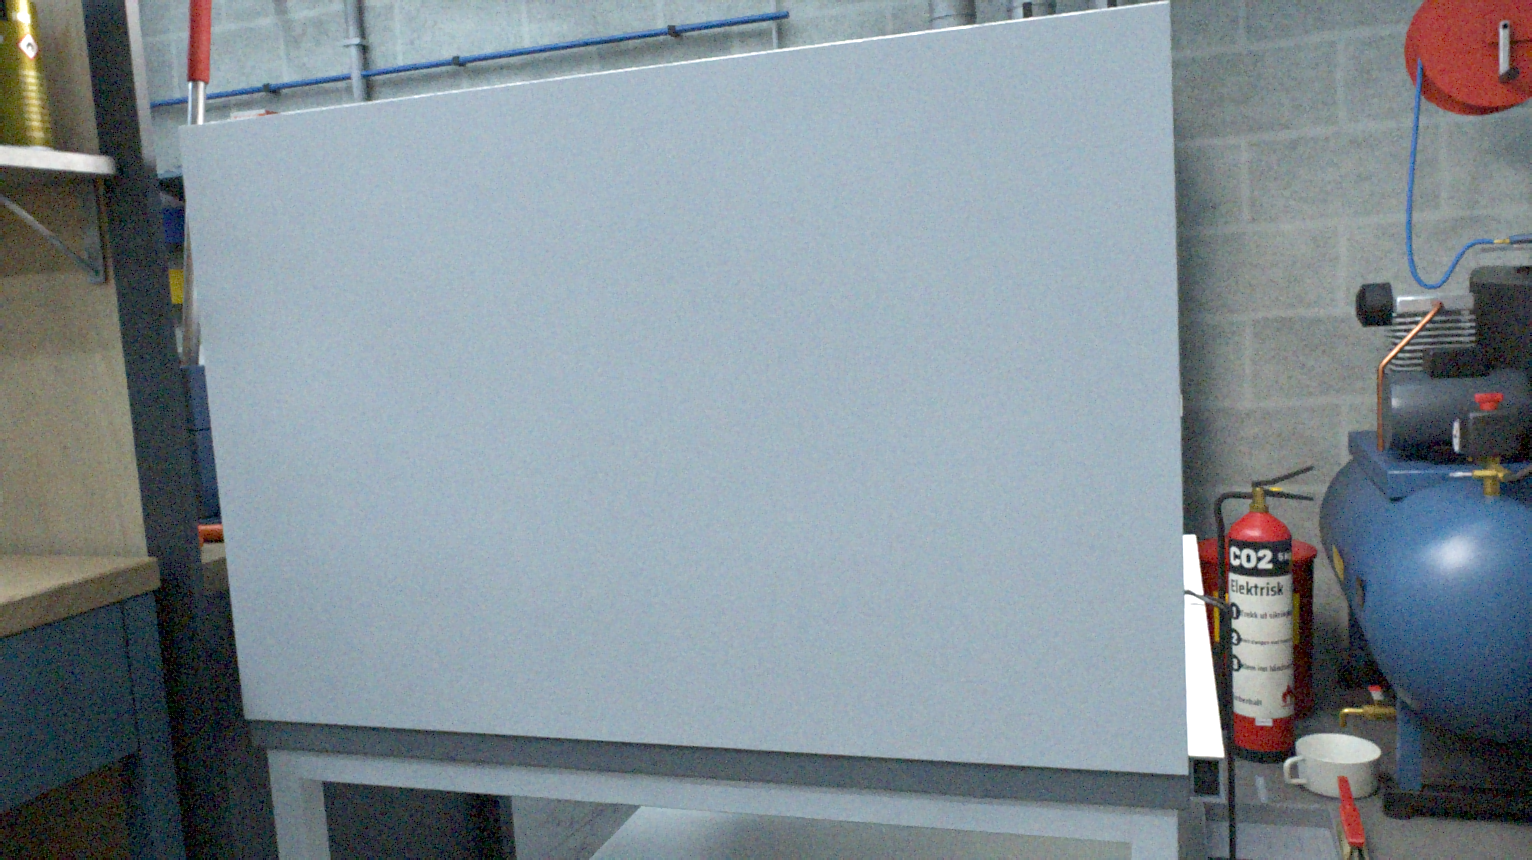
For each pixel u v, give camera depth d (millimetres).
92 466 1363
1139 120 984
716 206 1101
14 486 1406
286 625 1307
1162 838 1067
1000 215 1026
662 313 1130
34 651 1181
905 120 1040
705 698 1166
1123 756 1052
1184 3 3421
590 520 1180
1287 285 3426
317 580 1287
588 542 1184
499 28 4117
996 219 1028
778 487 1117
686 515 1149
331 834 1662
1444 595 2268
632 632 1181
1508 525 2252
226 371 1289
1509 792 2433
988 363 1045
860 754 1125
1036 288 1025
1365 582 2477
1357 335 3384
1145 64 977
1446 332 2895
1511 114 3198
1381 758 2785
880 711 1114
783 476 1114
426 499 1234
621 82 1114
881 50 1039
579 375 1164
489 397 1197
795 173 1075
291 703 1318
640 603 1175
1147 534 1022
